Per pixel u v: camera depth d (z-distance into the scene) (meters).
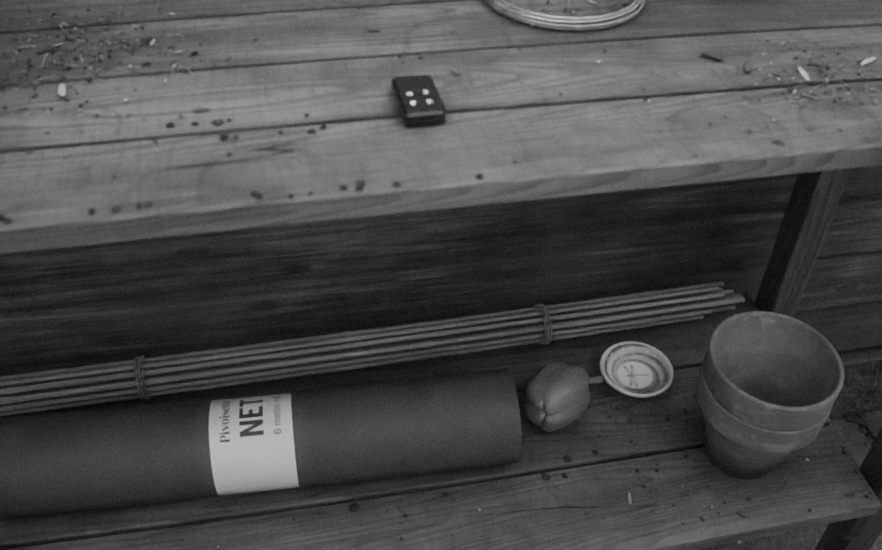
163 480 0.952
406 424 0.987
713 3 0.844
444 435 0.992
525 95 0.702
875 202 1.341
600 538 0.997
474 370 1.185
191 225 0.588
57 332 1.179
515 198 0.627
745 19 0.820
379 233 1.180
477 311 1.318
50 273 1.114
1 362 1.203
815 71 0.748
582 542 0.992
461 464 1.013
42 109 0.670
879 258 1.426
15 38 0.756
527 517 1.016
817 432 0.985
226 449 0.960
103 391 1.090
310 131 0.652
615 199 1.225
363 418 0.984
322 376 1.169
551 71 0.733
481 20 0.800
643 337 1.239
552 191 0.630
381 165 0.624
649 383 1.164
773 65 0.754
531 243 1.254
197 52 0.742
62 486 0.936
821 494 1.047
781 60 0.761
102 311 1.175
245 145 0.639
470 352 1.187
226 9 0.805
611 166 0.631
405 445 0.987
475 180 0.614
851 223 1.355
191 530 0.989
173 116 0.666
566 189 0.631
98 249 1.110
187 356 1.121
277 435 0.969
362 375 1.173
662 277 1.354
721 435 1.016
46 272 1.113
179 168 0.615
